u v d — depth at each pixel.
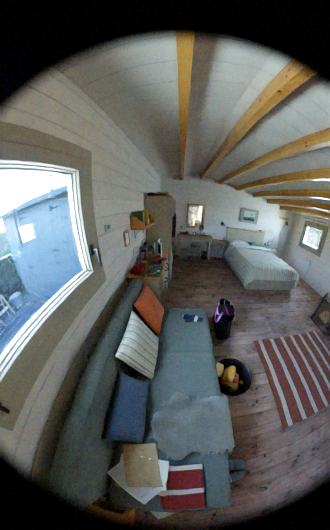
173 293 2.653
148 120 0.744
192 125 0.894
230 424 0.598
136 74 0.215
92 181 0.697
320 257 2.650
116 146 0.839
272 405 0.898
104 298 1.058
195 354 1.107
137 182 1.578
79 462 0.173
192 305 2.361
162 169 2.497
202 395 0.792
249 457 0.498
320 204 1.609
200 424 0.589
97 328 0.930
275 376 1.178
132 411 0.567
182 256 4.209
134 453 0.407
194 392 0.814
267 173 1.697
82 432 0.296
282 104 0.313
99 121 0.500
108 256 1.101
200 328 1.376
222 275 3.373
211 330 1.882
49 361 0.432
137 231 1.863
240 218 3.791
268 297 2.585
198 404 0.702
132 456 0.387
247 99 0.410
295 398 0.882
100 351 0.678
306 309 2.190
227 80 0.269
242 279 2.954
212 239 4.120
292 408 0.797
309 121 0.321
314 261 2.885
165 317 1.507
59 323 0.531
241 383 1.139
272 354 1.451
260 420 0.793
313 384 0.943
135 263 1.890
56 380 0.440
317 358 1.232
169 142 1.270
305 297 2.564
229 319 1.828
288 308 2.254
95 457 0.261
